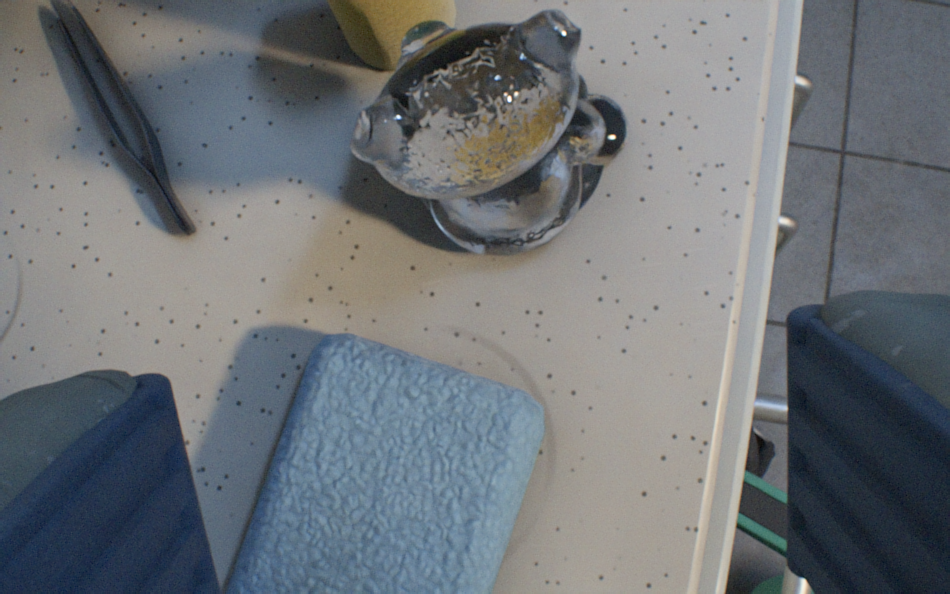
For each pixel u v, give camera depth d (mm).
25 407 68
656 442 263
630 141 281
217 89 300
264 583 246
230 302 286
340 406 253
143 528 68
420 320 278
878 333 63
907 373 59
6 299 295
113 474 65
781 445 1003
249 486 274
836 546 67
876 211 1040
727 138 278
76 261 294
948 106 1054
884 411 58
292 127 295
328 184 290
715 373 265
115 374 73
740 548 987
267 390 279
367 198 287
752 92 280
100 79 306
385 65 288
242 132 296
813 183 1054
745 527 723
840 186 1050
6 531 54
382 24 262
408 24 265
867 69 1073
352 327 280
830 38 1086
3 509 56
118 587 64
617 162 281
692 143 279
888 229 1034
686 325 269
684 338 268
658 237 275
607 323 272
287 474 251
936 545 53
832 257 1036
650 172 279
